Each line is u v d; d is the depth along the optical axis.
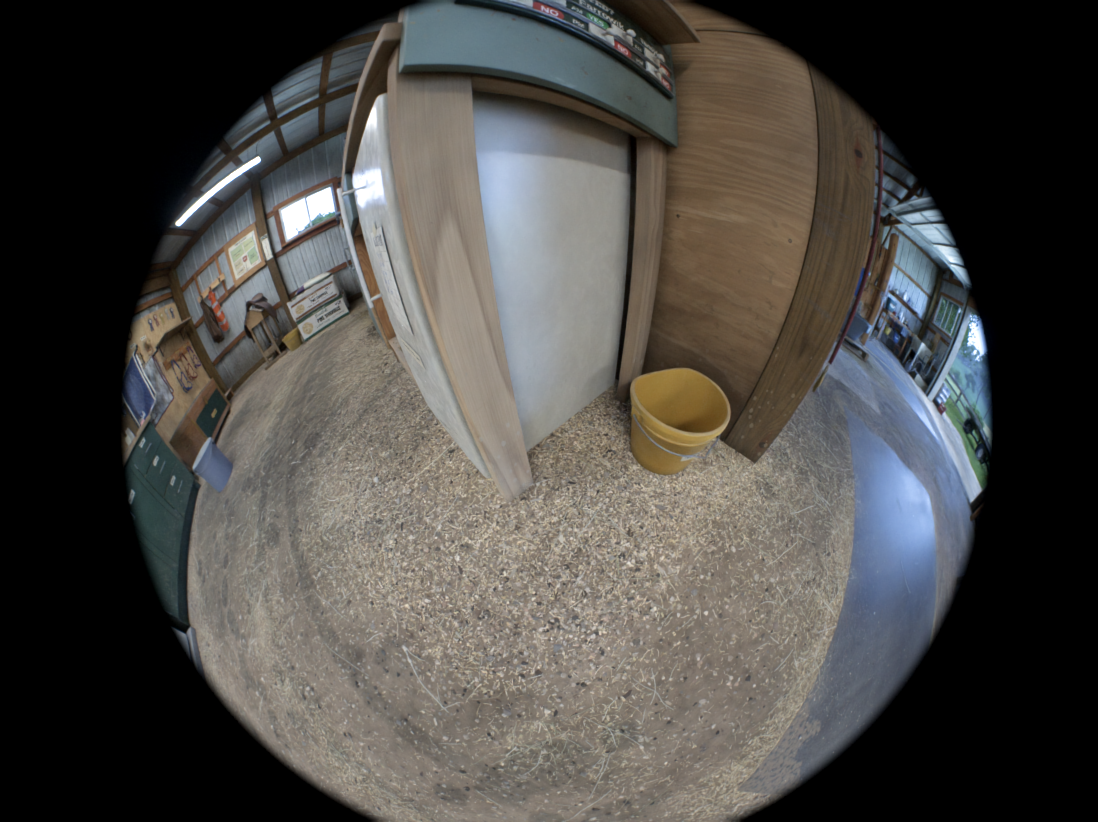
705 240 0.423
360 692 0.214
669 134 0.255
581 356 0.636
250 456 0.714
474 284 0.270
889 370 1.203
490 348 0.343
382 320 0.981
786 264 0.309
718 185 0.306
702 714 0.204
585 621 0.411
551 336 0.518
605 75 0.112
